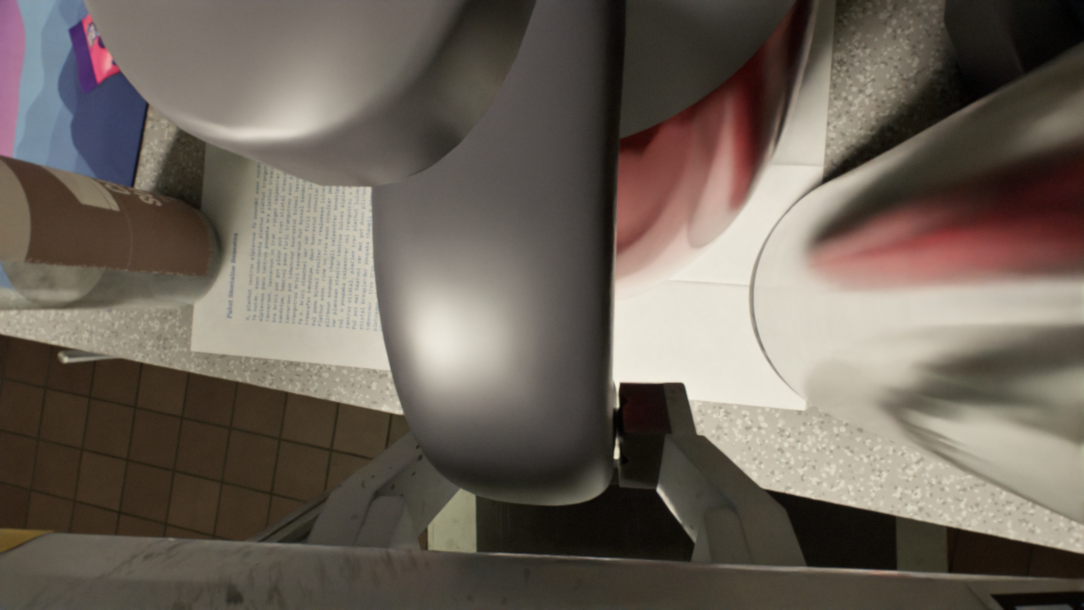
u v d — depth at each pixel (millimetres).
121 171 353
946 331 121
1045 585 61
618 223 104
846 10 290
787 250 236
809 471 290
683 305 301
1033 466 112
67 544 69
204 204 346
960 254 115
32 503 1433
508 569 64
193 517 1361
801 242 221
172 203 319
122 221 274
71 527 1414
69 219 247
